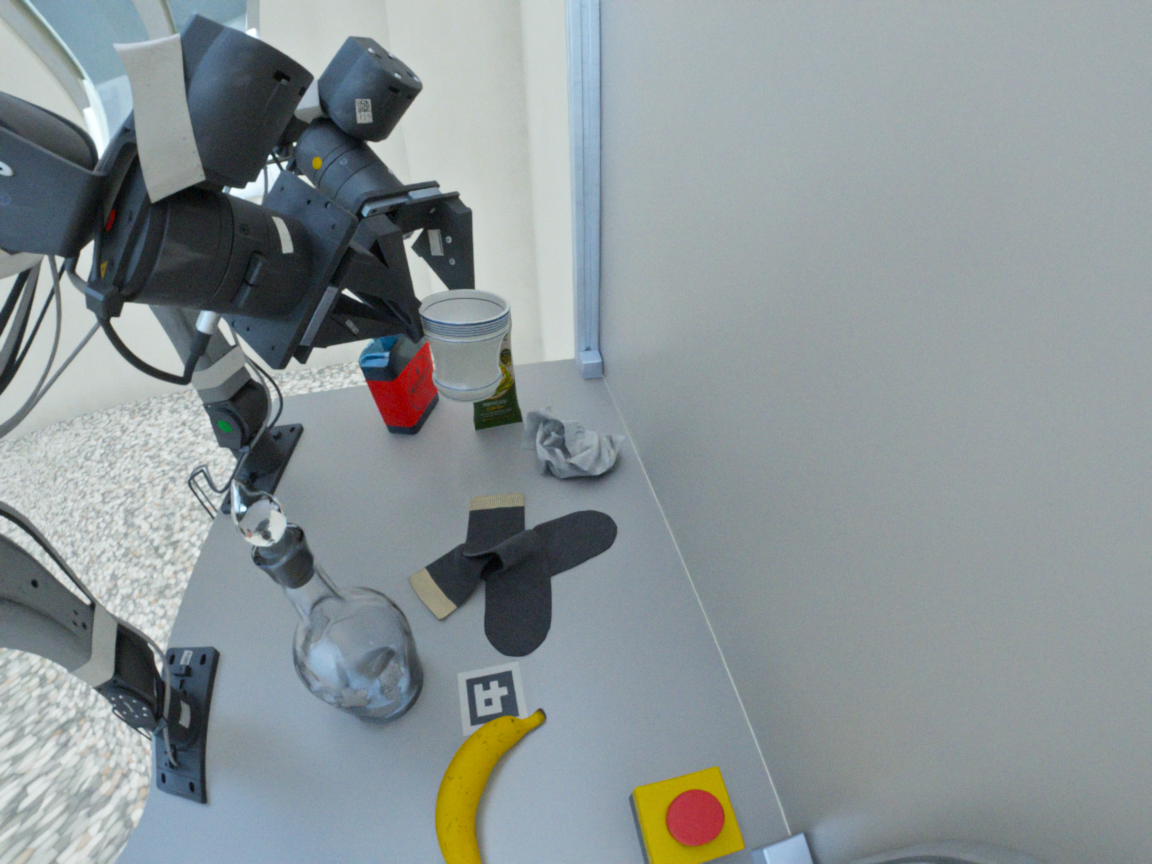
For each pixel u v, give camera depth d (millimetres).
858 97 165
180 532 1470
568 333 1325
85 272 1659
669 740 362
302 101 306
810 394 248
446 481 620
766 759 335
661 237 439
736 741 356
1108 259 72
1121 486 75
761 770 334
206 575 496
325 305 247
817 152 204
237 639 433
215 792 295
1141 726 73
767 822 298
